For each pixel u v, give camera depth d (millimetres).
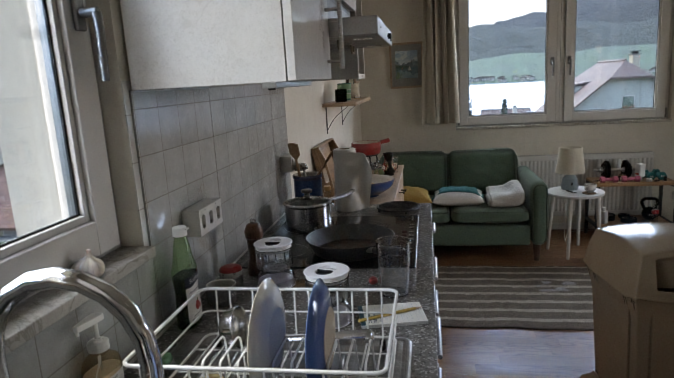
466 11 4698
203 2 1048
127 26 1082
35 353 826
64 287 556
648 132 4650
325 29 1372
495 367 2685
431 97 4737
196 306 1230
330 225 1991
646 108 4649
